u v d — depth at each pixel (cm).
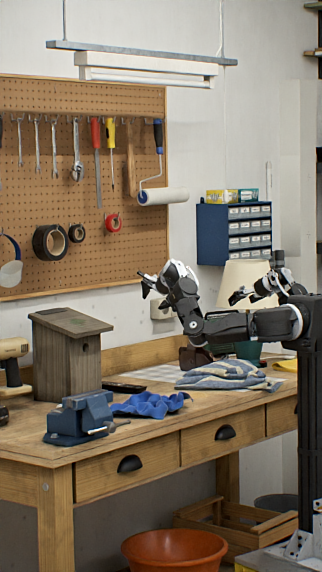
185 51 426.3
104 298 397.1
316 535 331.2
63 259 376.9
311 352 323.9
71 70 379.1
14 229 358.9
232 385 366.7
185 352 398.6
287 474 490.6
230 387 366.7
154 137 402.0
